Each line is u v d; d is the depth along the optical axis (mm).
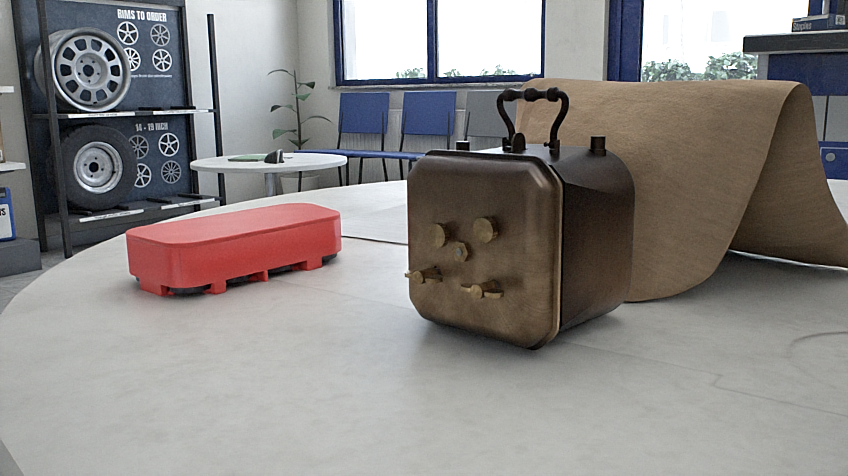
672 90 274
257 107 4928
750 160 250
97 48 3970
